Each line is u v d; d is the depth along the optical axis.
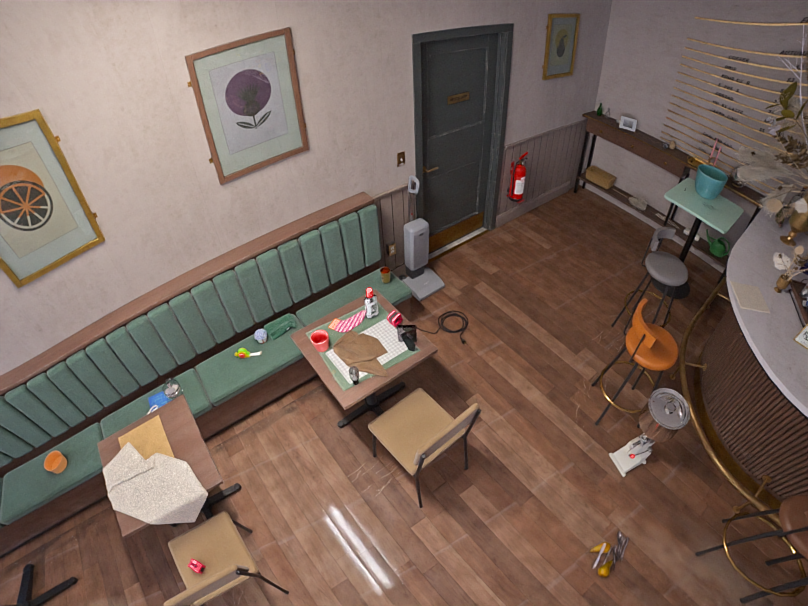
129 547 2.322
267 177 2.621
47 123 1.589
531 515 2.491
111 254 2.213
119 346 2.374
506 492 2.616
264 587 2.215
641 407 2.964
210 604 2.113
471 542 2.402
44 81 1.493
